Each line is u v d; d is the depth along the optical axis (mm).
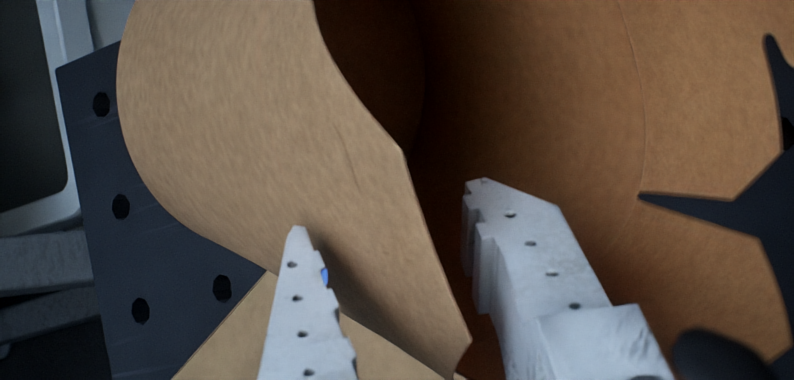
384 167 253
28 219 1322
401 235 261
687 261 323
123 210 737
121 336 730
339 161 267
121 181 727
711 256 320
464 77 388
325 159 272
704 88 324
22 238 1137
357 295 292
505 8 365
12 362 1943
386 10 391
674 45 326
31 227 1320
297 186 288
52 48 1297
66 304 1625
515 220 283
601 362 235
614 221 343
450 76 392
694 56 323
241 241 333
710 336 127
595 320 242
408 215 254
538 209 286
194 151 326
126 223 726
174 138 333
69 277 1163
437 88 397
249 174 306
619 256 335
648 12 328
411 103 398
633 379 230
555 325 241
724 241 320
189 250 702
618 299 323
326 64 259
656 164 339
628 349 237
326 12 381
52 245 1158
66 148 1290
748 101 316
